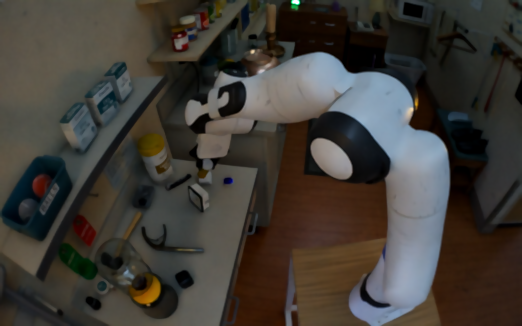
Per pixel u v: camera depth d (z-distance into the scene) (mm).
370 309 672
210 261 898
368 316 691
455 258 1630
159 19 1149
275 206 2057
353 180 373
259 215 1734
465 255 1632
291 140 2574
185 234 973
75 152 677
